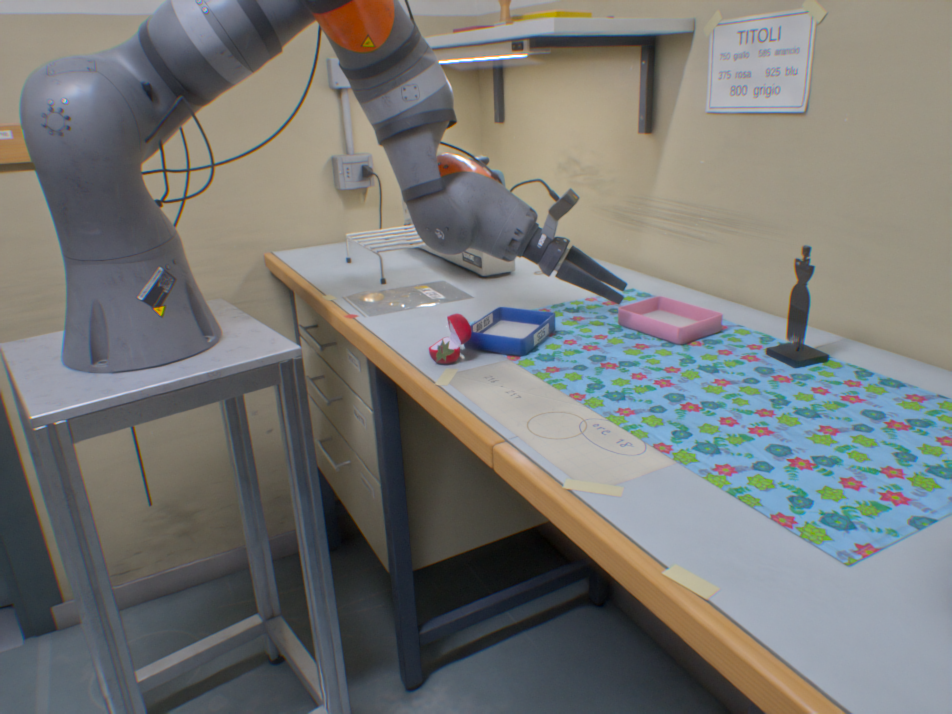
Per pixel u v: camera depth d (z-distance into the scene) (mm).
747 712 1488
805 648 520
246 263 1807
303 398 1177
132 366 1073
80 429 979
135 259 1061
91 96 962
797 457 771
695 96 1294
